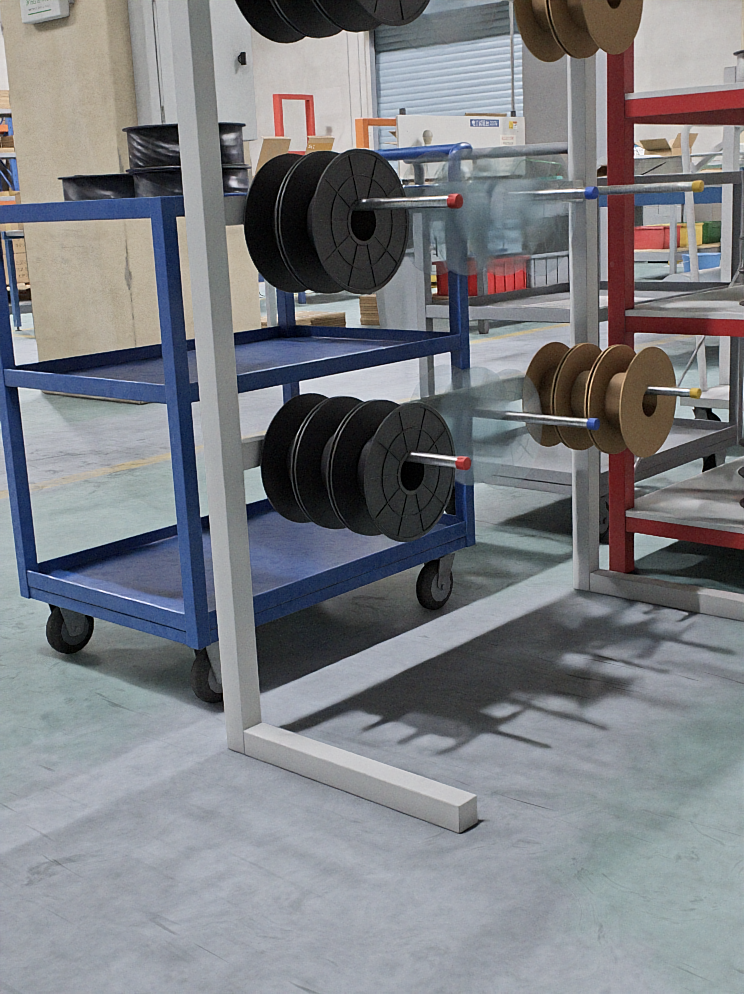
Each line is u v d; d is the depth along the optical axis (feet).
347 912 4.915
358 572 7.584
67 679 7.478
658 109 8.076
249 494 11.920
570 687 6.999
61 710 7.022
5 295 7.342
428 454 5.872
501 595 8.628
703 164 20.304
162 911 4.984
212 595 7.281
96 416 16.741
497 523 10.472
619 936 4.673
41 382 7.161
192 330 18.006
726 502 8.940
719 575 8.831
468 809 5.494
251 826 5.624
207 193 5.743
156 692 7.214
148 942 4.780
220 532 6.118
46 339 18.647
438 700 6.909
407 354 7.680
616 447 7.722
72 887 5.192
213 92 5.700
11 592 9.230
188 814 5.762
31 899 5.116
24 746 6.575
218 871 5.261
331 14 5.518
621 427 7.339
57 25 17.007
